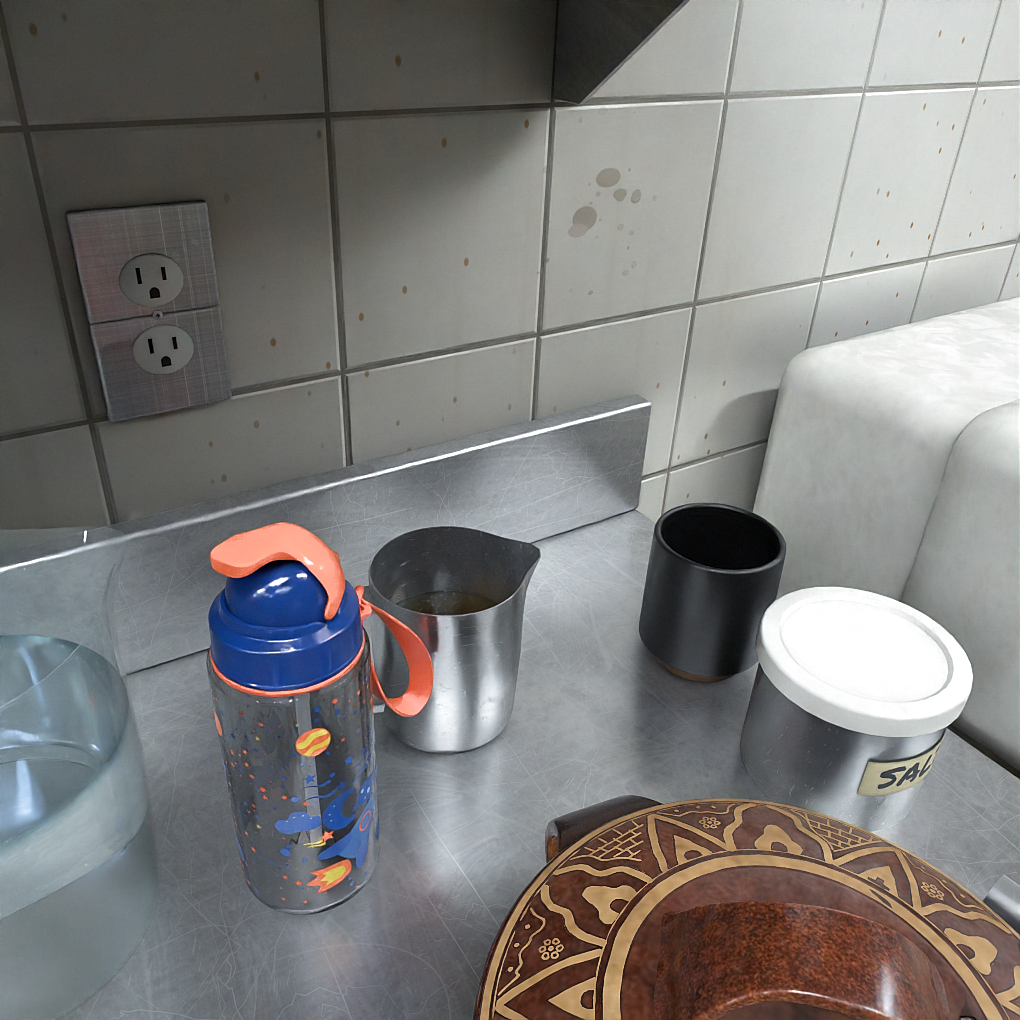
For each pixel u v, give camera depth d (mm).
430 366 609
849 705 439
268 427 564
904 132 762
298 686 354
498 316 621
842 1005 253
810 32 656
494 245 593
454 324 604
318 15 470
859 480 711
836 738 455
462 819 480
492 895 442
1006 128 838
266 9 455
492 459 646
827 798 474
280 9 459
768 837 345
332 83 489
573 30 531
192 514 543
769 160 692
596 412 690
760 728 496
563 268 632
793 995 255
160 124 453
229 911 429
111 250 463
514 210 589
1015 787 515
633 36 492
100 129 440
